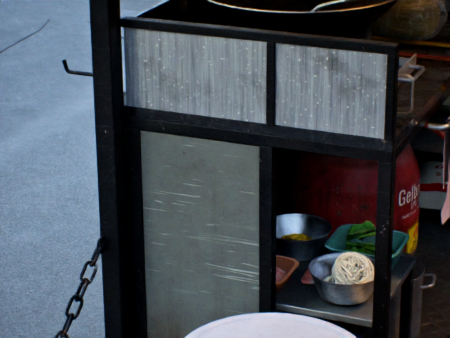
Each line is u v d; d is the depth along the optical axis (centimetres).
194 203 231.3
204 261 234.8
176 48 221.6
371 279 232.4
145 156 232.1
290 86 215.4
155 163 231.8
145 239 238.3
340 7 253.8
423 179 334.2
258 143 221.5
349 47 208.1
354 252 236.3
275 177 224.3
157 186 233.3
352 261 233.3
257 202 226.0
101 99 225.7
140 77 226.4
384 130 210.7
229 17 233.0
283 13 224.4
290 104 216.5
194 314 239.7
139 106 228.5
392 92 207.8
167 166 231.0
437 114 325.2
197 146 227.0
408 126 219.7
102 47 222.0
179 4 242.1
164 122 227.6
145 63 225.0
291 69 214.2
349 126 213.5
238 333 204.1
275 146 220.4
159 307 242.4
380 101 209.8
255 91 218.3
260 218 226.4
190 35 219.6
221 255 232.8
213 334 203.8
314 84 213.5
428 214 332.7
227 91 220.5
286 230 258.4
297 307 233.2
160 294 241.2
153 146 230.7
